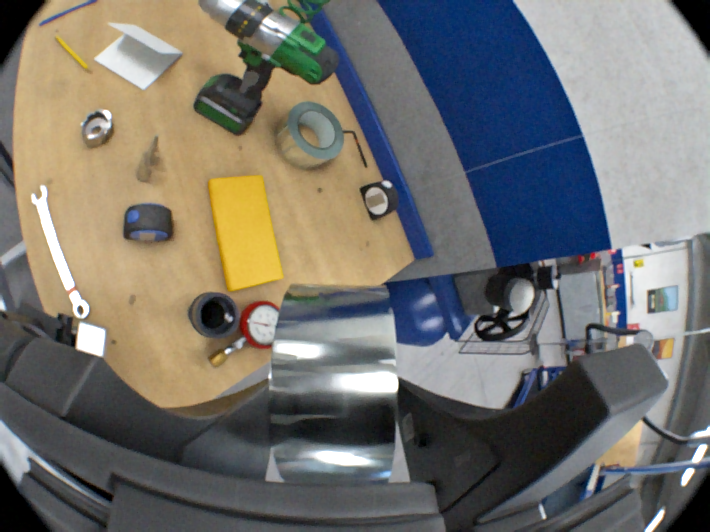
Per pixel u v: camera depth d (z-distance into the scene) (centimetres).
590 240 43.1
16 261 63.5
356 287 16.2
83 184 29.6
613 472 157.7
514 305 99.7
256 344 42.7
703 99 16.7
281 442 11.1
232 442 7.1
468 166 54.6
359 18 53.2
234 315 32.2
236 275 43.2
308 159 51.2
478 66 43.8
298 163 52.7
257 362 44.8
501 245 56.5
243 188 45.4
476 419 5.9
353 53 59.0
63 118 26.2
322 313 13.7
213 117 43.1
